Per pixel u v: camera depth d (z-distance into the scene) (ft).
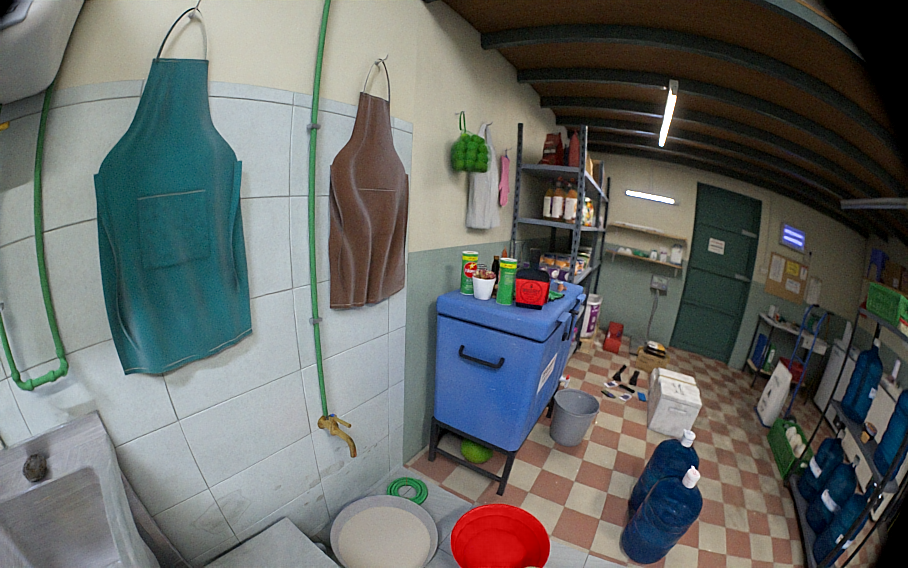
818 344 4.816
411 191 3.722
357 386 3.818
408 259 4.016
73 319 1.245
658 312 10.378
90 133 0.997
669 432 5.603
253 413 2.682
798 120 1.829
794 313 6.293
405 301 4.184
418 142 3.571
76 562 0.873
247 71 1.740
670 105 3.908
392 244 3.589
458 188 4.532
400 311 4.150
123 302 1.523
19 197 0.683
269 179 2.274
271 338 2.699
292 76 2.059
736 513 3.117
